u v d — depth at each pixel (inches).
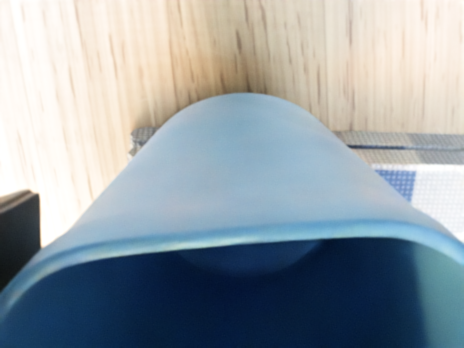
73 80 8.17
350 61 8.26
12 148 8.50
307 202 3.38
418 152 8.32
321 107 8.50
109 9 7.83
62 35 7.93
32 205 4.22
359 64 8.28
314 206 3.31
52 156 8.57
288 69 8.26
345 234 3.13
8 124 8.36
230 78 8.27
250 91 8.36
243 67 8.22
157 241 3.13
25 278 3.19
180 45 8.06
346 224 3.11
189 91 8.32
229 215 3.28
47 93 8.22
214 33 8.03
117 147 8.57
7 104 8.24
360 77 8.36
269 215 3.24
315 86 8.38
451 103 8.56
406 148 8.39
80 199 8.85
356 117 8.58
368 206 3.30
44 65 8.07
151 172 4.35
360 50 8.21
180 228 3.18
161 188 3.95
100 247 3.14
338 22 8.05
